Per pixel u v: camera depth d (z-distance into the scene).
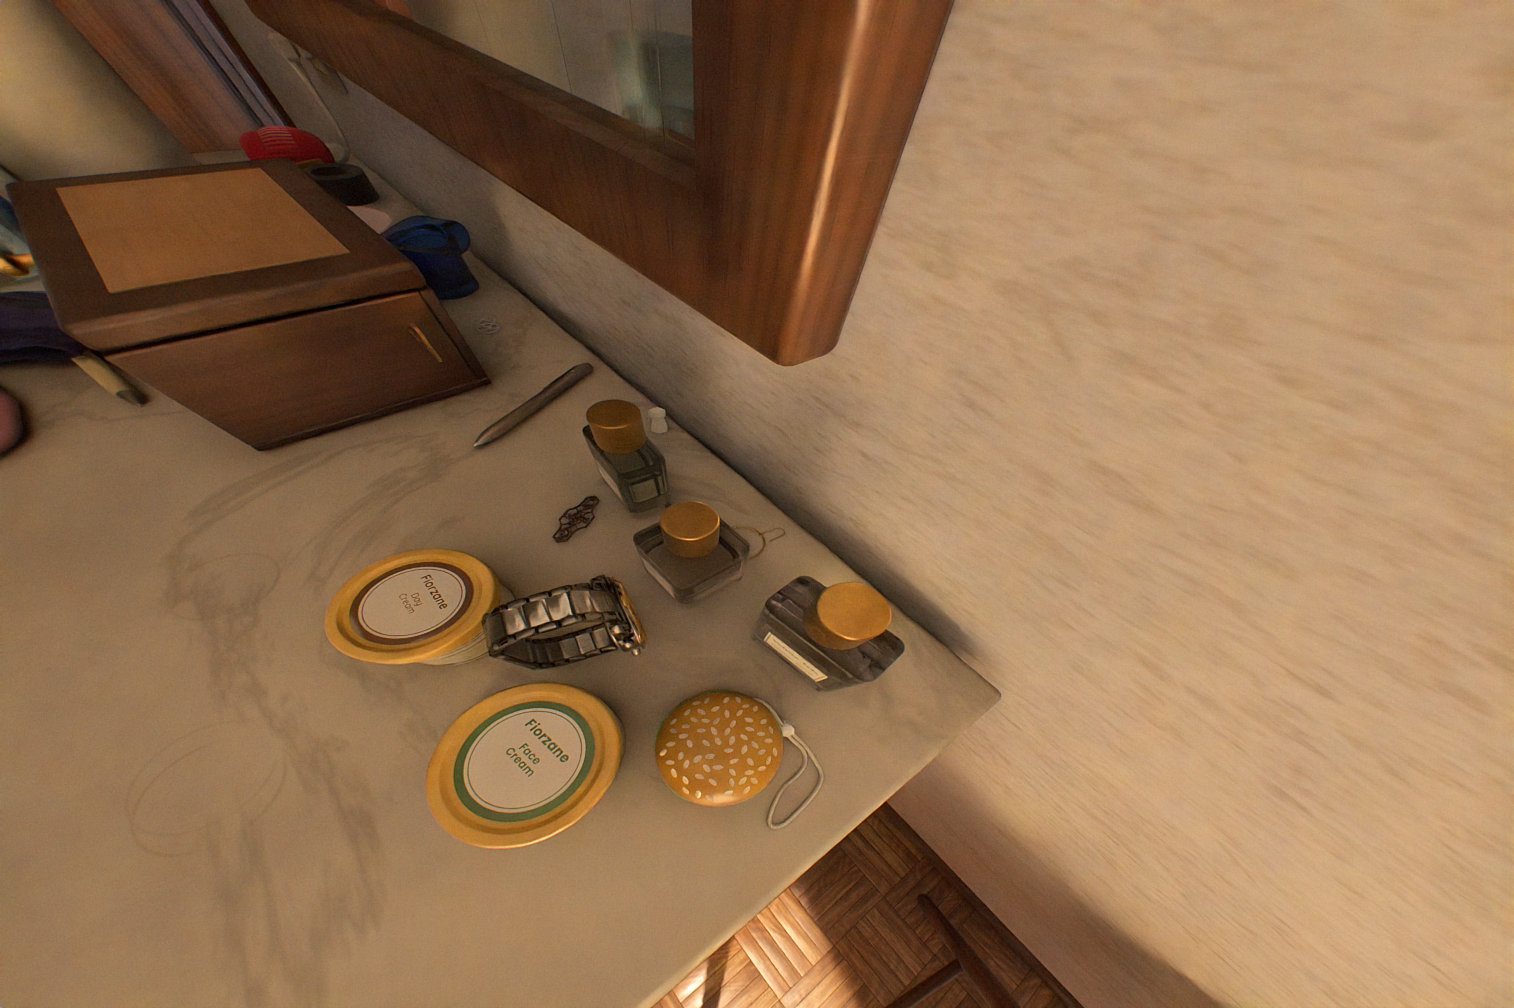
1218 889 0.258
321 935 0.181
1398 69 0.076
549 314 0.505
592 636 0.258
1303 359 0.105
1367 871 0.178
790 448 0.301
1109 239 0.117
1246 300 0.105
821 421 0.257
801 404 0.261
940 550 0.250
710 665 0.257
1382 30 0.075
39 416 0.325
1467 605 0.110
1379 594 0.121
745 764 0.202
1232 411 0.120
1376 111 0.080
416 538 0.291
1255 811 0.201
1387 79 0.077
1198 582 0.155
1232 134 0.092
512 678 0.245
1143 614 0.180
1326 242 0.092
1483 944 0.162
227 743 0.217
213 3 0.816
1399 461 0.104
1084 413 0.148
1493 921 0.154
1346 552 0.121
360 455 0.327
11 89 0.416
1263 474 0.124
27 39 0.407
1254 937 0.261
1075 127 0.108
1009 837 0.467
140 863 0.190
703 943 0.189
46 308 0.345
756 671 0.257
